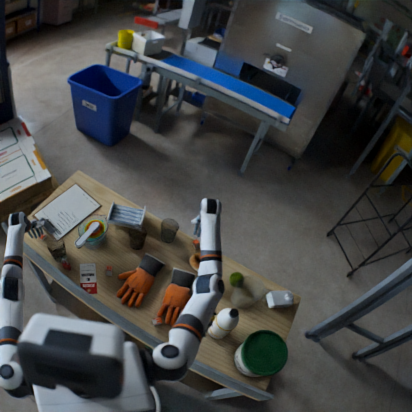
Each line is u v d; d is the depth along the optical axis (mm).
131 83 2787
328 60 2390
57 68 3783
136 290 1241
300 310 2351
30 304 1812
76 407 506
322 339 2217
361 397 1914
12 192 2010
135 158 2957
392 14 12088
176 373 679
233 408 1735
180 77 2695
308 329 2253
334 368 2063
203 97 3532
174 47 5009
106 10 6081
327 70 2465
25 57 3883
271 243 2717
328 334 2051
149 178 2838
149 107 3564
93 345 426
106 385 397
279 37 2452
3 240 2031
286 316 1355
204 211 1118
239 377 1122
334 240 2941
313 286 2530
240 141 3553
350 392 1936
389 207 3599
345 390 1944
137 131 3224
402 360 2197
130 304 1199
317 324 2299
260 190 3109
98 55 4254
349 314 1781
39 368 366
